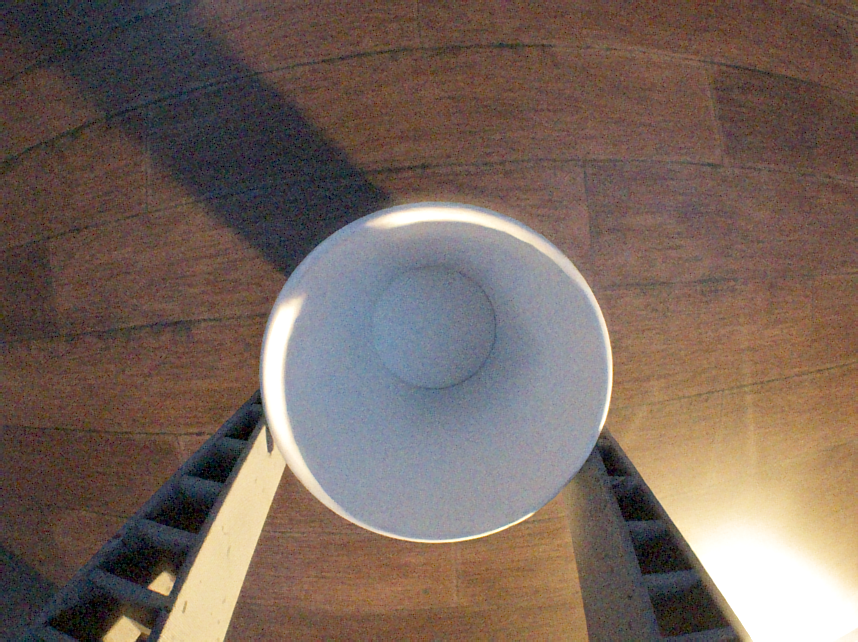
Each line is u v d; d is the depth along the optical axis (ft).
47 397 0.556
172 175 0.505
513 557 0.580
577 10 0.467
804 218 0.500
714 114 0.483
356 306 0.420
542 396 0.345
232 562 0.207
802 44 0.455
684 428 0.549
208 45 0.477
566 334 0.302
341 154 0.502
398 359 0.512
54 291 0.530
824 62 0.458
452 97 0.490
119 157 0.500
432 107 0.492
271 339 0.253
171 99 0.489
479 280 0.475
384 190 0.508
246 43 0.478
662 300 0.523
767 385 0.539
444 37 0.477
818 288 0.516
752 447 0.554
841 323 0.523
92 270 0.524
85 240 0.518
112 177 0.505
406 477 0.335
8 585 0.638
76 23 0.463
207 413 0.552
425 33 0.477
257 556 0.587
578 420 0.280
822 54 0.456
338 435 0.332
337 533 0.576
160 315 0.533
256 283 0.526
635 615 0.165
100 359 0.544
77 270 0.525
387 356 0.512
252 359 0.540
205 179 0.506
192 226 0.515
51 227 0.515
